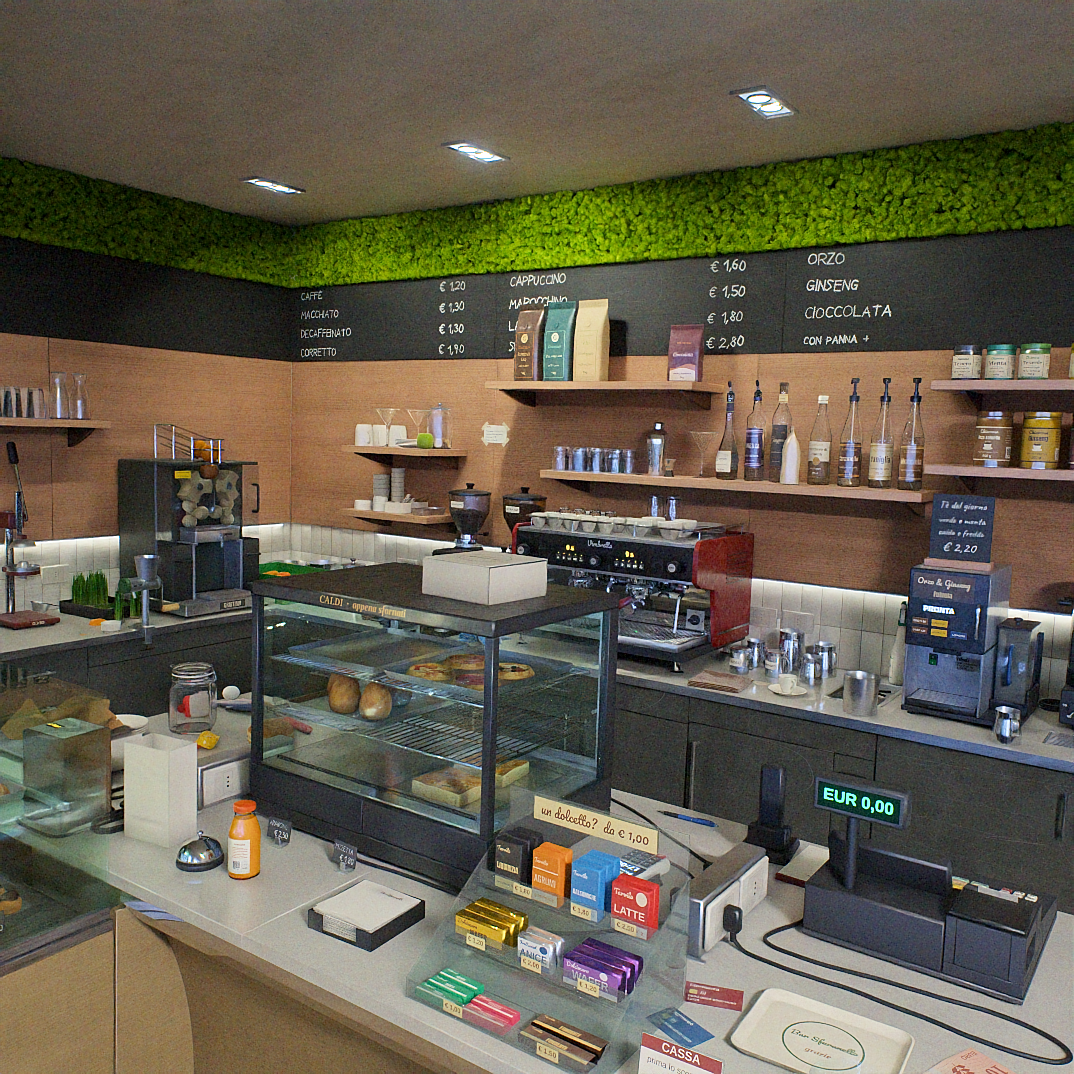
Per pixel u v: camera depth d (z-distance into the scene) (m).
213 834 1.983
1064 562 3.146
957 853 2.828
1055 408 3.131
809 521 3.605
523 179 3.910
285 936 1.601
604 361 3.930
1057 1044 1.387
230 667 4.248
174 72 2.856
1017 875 2.743
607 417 4.060
